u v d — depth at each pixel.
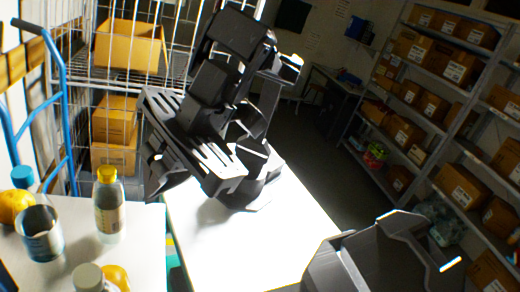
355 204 2.400
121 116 1.398
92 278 0.212
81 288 0.201
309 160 2.833
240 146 0.754
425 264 0.188
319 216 0.819
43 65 0.971
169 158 0.249
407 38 2.440
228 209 0.728
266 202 0.788
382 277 0.192
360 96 3.107
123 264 0.445
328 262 0.205
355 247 0.218
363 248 0.215
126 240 0.490
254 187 0.754
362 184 2.752
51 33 0.948
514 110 1.499
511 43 1.769
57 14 0.997
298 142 3.114
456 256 1.929
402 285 0.183
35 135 0.991
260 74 0.515
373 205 2.475
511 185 1.452
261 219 0.734
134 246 0.486
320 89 3.713
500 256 1.421
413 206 2.441
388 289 0.183
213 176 0.222
